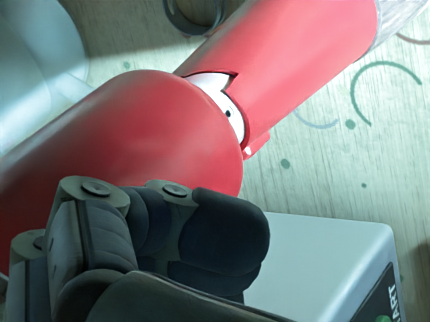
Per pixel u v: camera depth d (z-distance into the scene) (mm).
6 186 288
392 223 596
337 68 429
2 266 266
